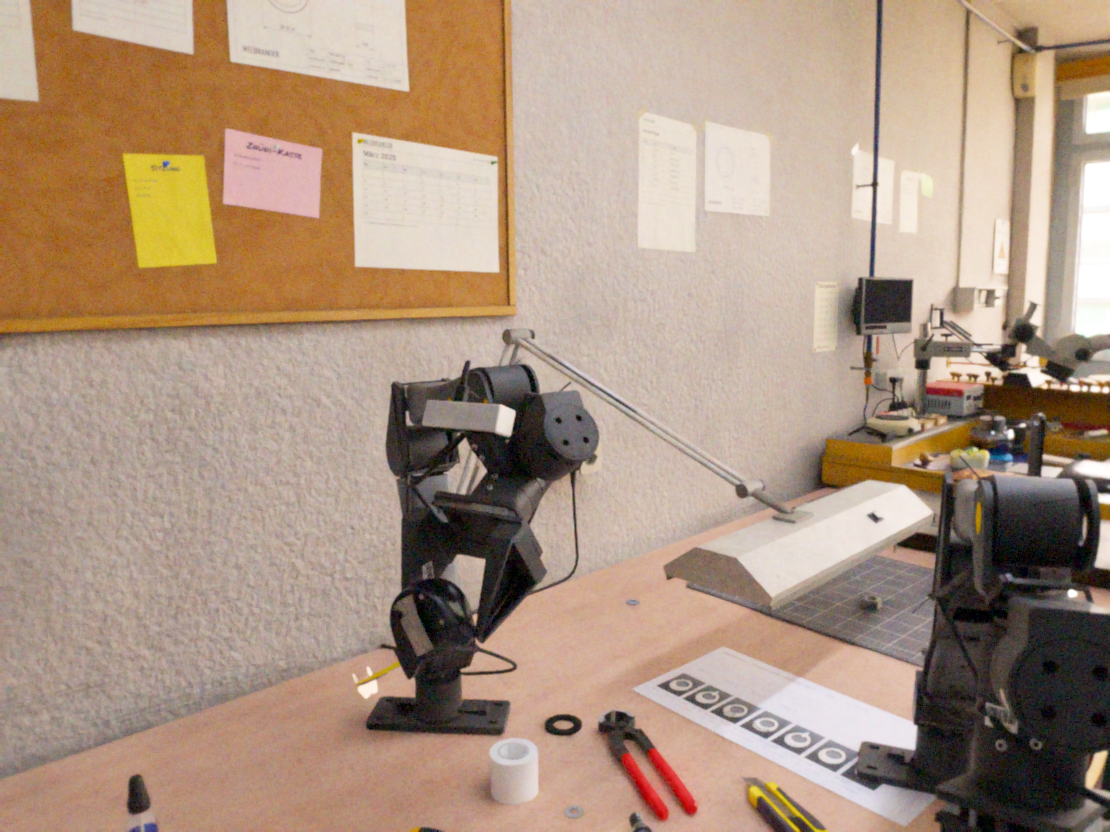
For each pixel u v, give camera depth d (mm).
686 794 881
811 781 923
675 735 1030
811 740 1009
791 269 2219
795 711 1082
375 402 1322
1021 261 3542
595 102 1616
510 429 715
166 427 1090
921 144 2773
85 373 1012
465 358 1445
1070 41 3574
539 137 1519
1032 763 437
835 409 2486
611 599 1504
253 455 1182
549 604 1484
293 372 1215
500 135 1437
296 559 1247
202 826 850
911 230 2771
